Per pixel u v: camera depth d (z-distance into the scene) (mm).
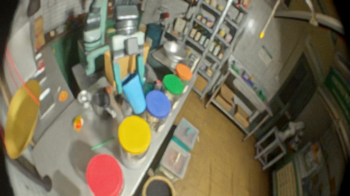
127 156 365
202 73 2084
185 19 2052
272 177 1857
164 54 848
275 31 1321
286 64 1440
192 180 1338
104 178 227
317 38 652
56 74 466
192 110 2070
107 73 562
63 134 328
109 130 465
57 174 229
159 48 918
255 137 2532
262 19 1370
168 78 562
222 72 2182
